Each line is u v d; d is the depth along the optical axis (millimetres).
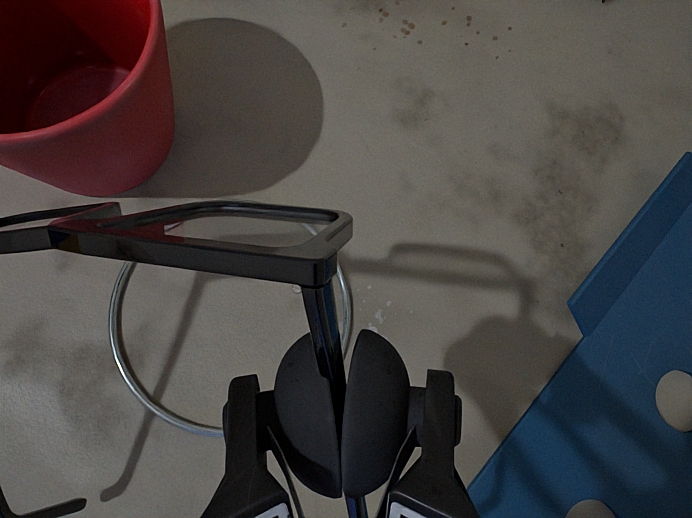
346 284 267
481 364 268
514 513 248
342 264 273
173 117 260
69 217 136
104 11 241
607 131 310
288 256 101
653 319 279
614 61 323
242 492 94
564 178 300
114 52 267
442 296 275
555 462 256
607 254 269
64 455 237
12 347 245
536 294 281
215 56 293
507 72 312
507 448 255
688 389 278
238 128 284
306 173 283
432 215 285
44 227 121
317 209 144
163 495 237
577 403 264
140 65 183
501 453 254
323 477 109
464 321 273
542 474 254
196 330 256
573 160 303
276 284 266
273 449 118
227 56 294
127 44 258
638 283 284
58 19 246
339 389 111
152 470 239
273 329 261
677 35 334
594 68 320
